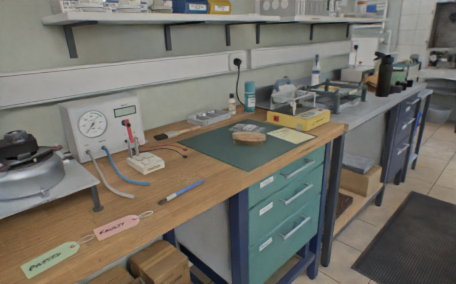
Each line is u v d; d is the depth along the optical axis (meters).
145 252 1.238
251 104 1.382
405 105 1.911
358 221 1.932
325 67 2.170
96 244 0.549
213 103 1.453
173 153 0.961
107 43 1.026
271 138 1.055
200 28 1.292
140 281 1.089
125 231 0.583
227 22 1.246
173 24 1.113
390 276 1.489
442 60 3.509
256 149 0.961
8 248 0.547
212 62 1.335
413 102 1.896
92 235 0.574
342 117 1.320
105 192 0.733
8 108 0.868
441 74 3.347
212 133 1.131
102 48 1.018
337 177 1.364
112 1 0.907
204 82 1.380
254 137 0.965
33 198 0.574
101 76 1.000
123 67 1.047
